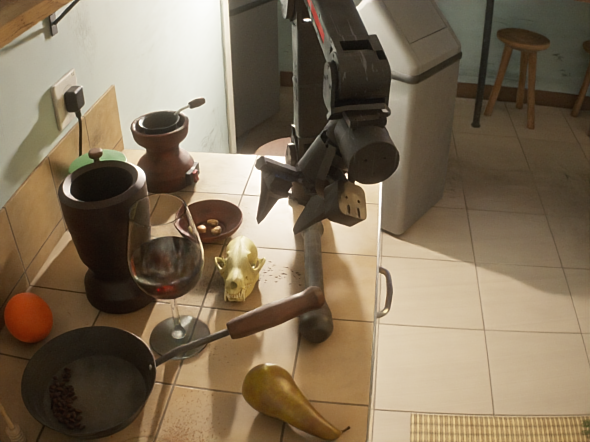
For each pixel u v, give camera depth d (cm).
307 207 86.6
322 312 81.4
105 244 79.5
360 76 69.4
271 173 76.8
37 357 74.9
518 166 263.8
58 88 96.3
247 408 73.5
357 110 72.1
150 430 70.3
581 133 292.7
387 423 154.7
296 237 102.4
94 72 111.5
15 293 87.4
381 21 183.4
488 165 264.3
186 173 113.6
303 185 79.3
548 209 235.7
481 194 244.9
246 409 73.4
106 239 79.0
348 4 76.8
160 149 109.4
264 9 267.3
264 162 75.7
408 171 205.7
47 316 80.0
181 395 75.0
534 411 154.7
